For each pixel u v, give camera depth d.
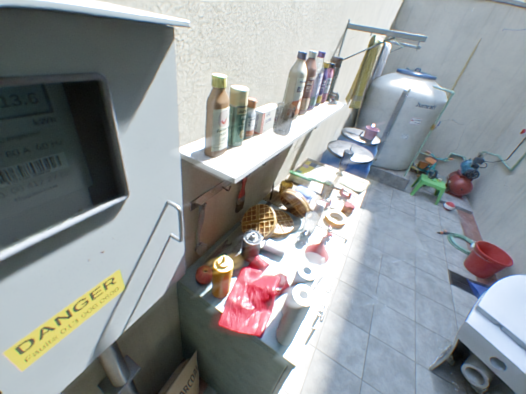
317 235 1.202
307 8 0.943
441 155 3.883
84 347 0.401
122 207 0.352
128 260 0.408
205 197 0.846
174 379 1.012
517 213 2.396
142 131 0.329
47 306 0.312
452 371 1.518
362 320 1.699
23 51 0.198
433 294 1.991
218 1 0.551
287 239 1.145
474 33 3.112
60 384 0.387
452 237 2.638
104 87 0.261
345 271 2.037
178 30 0.492
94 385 0.733
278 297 0.890
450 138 3.725
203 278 0.847
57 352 0.357
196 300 0.872
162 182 0.404
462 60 3.279
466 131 3.590
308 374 1.375
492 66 3.161
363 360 1.485
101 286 0.378
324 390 1.326
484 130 3.482
